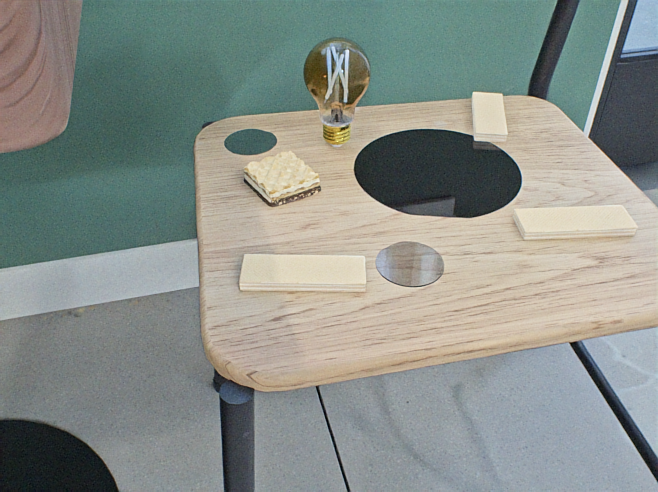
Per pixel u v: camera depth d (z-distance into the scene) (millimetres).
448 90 1011
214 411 916
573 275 462
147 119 914
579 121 1119
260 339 415
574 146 603
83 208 977
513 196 539
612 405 678
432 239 495
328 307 437
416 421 902
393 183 554
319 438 881
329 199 536
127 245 1040
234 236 498
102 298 1079
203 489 823
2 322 1052
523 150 598
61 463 839
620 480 832
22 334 1032
